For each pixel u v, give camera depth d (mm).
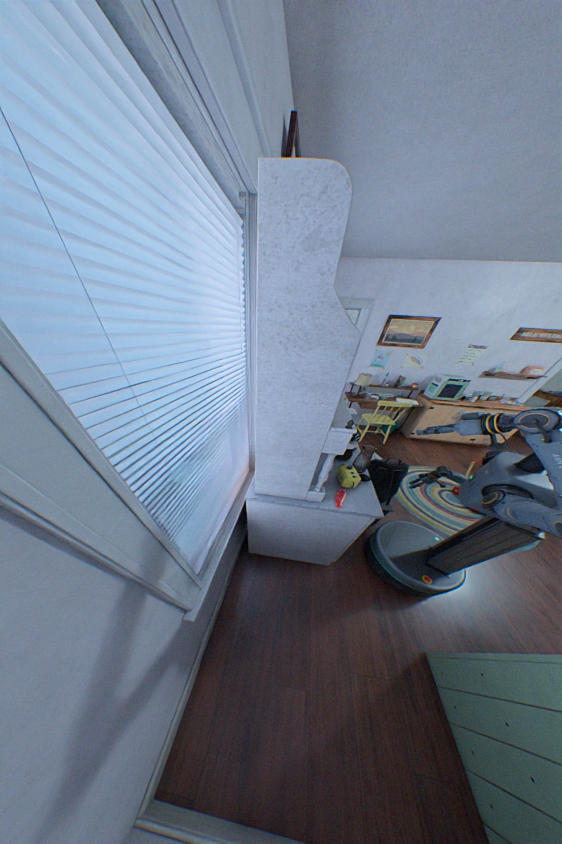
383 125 800
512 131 793
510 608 1251
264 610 1176
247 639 1063
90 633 310
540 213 1277
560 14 506
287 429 645
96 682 343
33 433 181
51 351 212
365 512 875
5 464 167
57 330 213
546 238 1570
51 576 238
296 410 591
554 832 538
